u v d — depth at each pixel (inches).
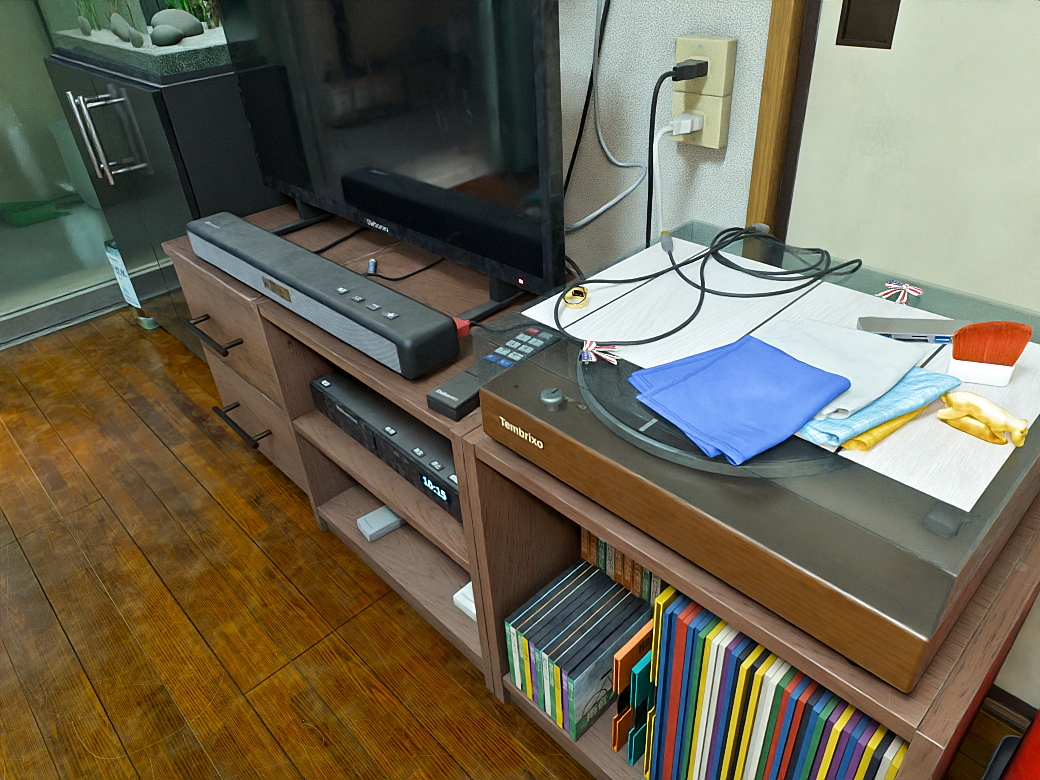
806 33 30.52
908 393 20.16
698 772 29.33
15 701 41.18
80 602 46.98
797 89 31.79
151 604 46.50
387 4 34.05
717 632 25.21
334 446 43.14
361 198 43.26
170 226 56.02
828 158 32.16
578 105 40.26
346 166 42.91
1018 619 21.70
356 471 41.10
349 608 45.31
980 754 35.61
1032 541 23.39
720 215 36.58
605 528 24.99
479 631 37.37
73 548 51.12
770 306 26.23
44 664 43.15
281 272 38.70
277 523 52.04
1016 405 20.58
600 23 33.14
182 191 50.50
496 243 35.92
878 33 28.85
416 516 37.78
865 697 19.36
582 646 33.62
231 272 43.19
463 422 30.54
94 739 38.97
